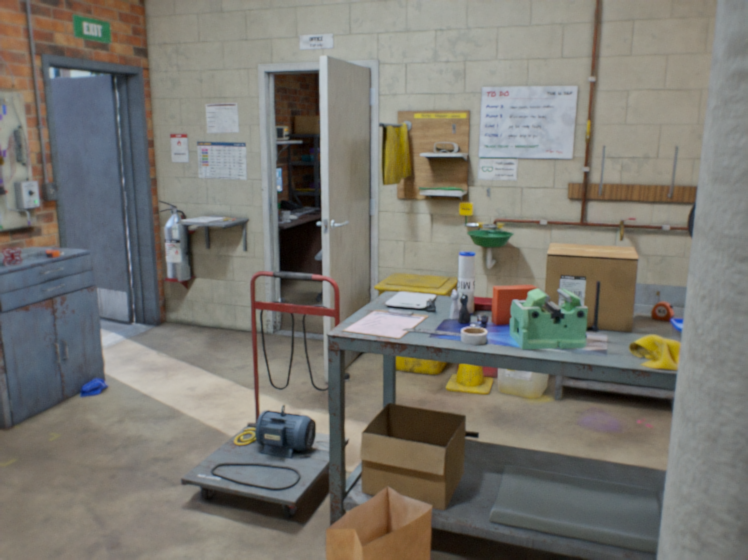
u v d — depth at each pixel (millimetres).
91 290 4055
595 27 3951
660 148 4008
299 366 4503
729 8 70
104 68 4646
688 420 78
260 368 4464
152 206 5255
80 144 5316
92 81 5117
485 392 4018
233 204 5102
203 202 5190
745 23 67
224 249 5214
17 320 3550
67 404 3871
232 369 4445
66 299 3868
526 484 2628
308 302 6186
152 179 5248
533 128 4223
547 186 4279
